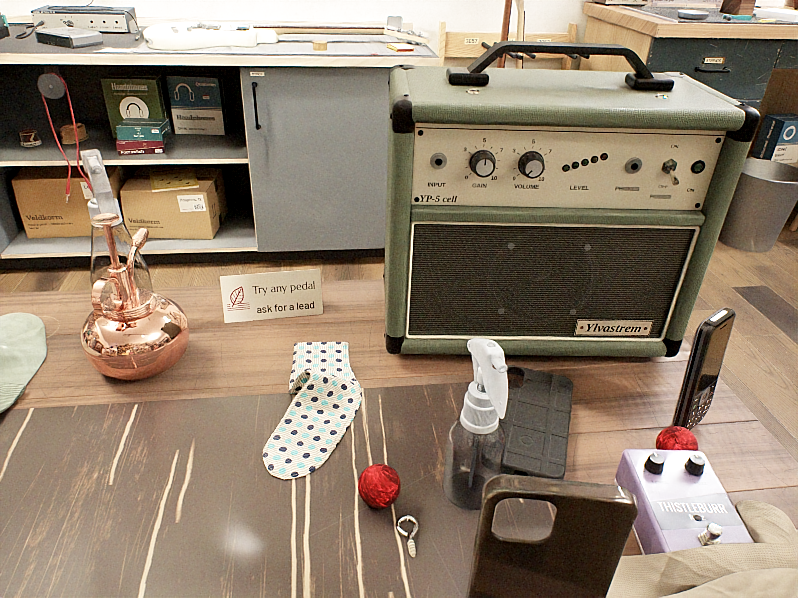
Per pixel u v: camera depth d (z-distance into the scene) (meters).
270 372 0.662
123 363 0.608
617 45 0.584
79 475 0.531
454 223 0.592
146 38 1.980
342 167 2.220
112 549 0.471
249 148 2.138
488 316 0.655
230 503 0.511
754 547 0.431
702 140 0.564
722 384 0.670
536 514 0.512
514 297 0.643
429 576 0.460
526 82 0.607
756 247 2.654
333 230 2.349
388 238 0.622
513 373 0.671
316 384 0.601
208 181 2.393
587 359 0.701
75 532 0.482
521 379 0.666
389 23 2.455
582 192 0.588
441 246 0.609
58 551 0.468
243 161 2.200
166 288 0.803
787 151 2.809
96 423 0.586
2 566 0.455
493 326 0.662
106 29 2.205
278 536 0.485
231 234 2.449
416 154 0.564
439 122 0.535
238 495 0.518
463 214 0.584
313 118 2.112
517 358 0.698
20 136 2.208
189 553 0.470
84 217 2.349
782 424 1.734
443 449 0.572
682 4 2.624
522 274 0.628
